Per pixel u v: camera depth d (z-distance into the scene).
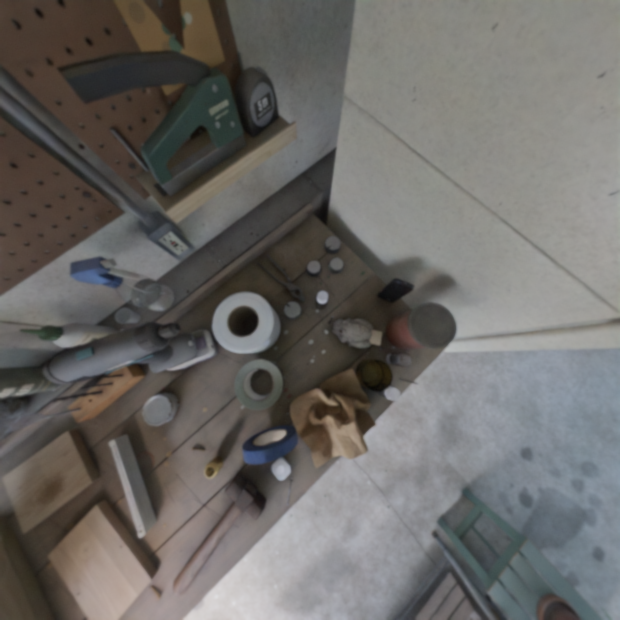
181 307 0.556
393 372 0.545
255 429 0.518
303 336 0.571
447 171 0.326
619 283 0.261
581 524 1.214
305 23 0.363
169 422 0.523
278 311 0.584
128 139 0.304
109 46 0.236
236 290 0.599
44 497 0.473
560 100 0.205
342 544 1.202
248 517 0.478
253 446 0.420
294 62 0.398
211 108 0.280
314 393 0.496
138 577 0.440
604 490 1.250
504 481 1.264
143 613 0.442
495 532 1.209
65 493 0.475
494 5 0.198
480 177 0.298
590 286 0.286
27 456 0.509
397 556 1.188
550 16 0.181
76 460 0.489
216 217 0.548
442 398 1.371
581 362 1.414
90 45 0.228
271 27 0.336
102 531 0.458
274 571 1.177
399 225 0.478
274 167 0.555
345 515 1.233
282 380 0.498
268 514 0.479
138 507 0.458
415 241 0.474
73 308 0.466
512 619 0.817
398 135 0.346
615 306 0.280
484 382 1.391
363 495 1.254
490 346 0.517
